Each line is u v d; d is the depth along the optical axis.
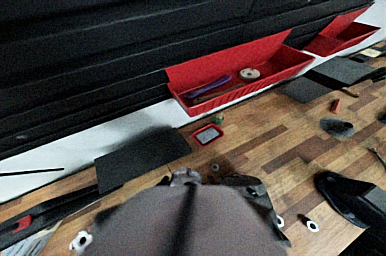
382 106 0.489
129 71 0.126
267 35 0.175
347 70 0.390
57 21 0.075
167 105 0.281
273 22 0.154
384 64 0.632
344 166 0.374
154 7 0.090
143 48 0.115
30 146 0.165
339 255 0.772
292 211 0.320
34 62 0.084
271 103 0.526
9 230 0.169
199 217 0.058
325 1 0.163
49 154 0.247
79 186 0.380
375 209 0.252
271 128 0.459
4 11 0.061
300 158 0.394
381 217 0.248
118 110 0.182
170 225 0.051
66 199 0.226
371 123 0.450
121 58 0.109
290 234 0.296
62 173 0.392
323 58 0.538
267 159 0.397
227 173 0.380
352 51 0.696
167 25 0.101
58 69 0.100
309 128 0.451
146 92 0.170
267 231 0.051
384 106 0.488
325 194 0.327
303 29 0.202
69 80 0.107
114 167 0.274
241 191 0.239
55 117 0.145
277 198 0.338
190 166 0.397
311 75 0.414
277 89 0.571
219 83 0.206
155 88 0.171
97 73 0.112
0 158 0.161
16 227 0.175
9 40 0.072
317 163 0.383
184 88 0.201
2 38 0.072
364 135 0.426
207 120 0.494
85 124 0.175
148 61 0.125
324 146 0.411
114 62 0.110
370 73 0.571
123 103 0.170
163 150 0.291
